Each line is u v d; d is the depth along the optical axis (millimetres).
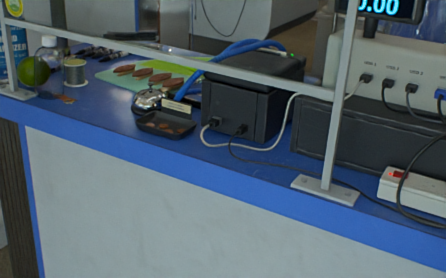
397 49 863
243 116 956
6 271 1939
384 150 852
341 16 4092
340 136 883
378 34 947
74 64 1178
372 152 864
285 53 1032
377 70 890
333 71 931
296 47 5135
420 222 752
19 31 1146
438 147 805
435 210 769
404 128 821
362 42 890
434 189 777
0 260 1993
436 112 866
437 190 775
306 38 5495
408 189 779
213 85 965
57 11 1317
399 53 862
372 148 861
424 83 858
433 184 791
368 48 884
